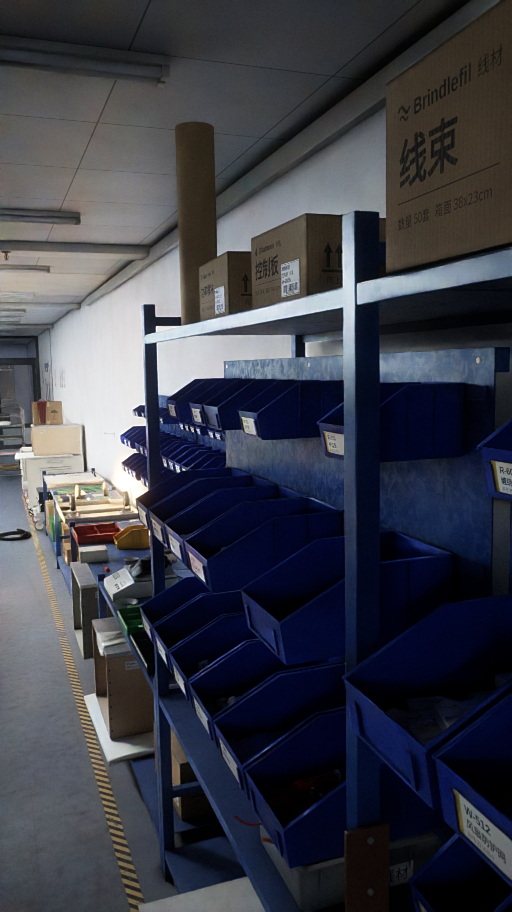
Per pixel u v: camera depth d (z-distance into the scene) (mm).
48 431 9261
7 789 3247
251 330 2212
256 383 1890
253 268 1496
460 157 770
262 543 1630
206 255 2181
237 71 2100
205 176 2157
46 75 2100
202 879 2476
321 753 1463
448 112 786
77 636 4760
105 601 4007
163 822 2620
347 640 1116
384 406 1185
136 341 5846
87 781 3297
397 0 1710
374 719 905
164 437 4472
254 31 1852
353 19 1799
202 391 2302
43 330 15040
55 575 6640
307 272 1275
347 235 1038
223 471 2456
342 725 1473
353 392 1049
